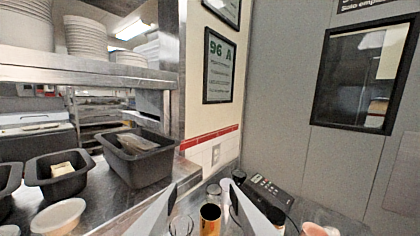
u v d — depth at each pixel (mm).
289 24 743
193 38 522
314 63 696
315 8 671
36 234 233
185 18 480
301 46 721
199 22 534
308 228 498
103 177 389
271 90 836
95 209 286
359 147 630
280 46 781
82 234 236
